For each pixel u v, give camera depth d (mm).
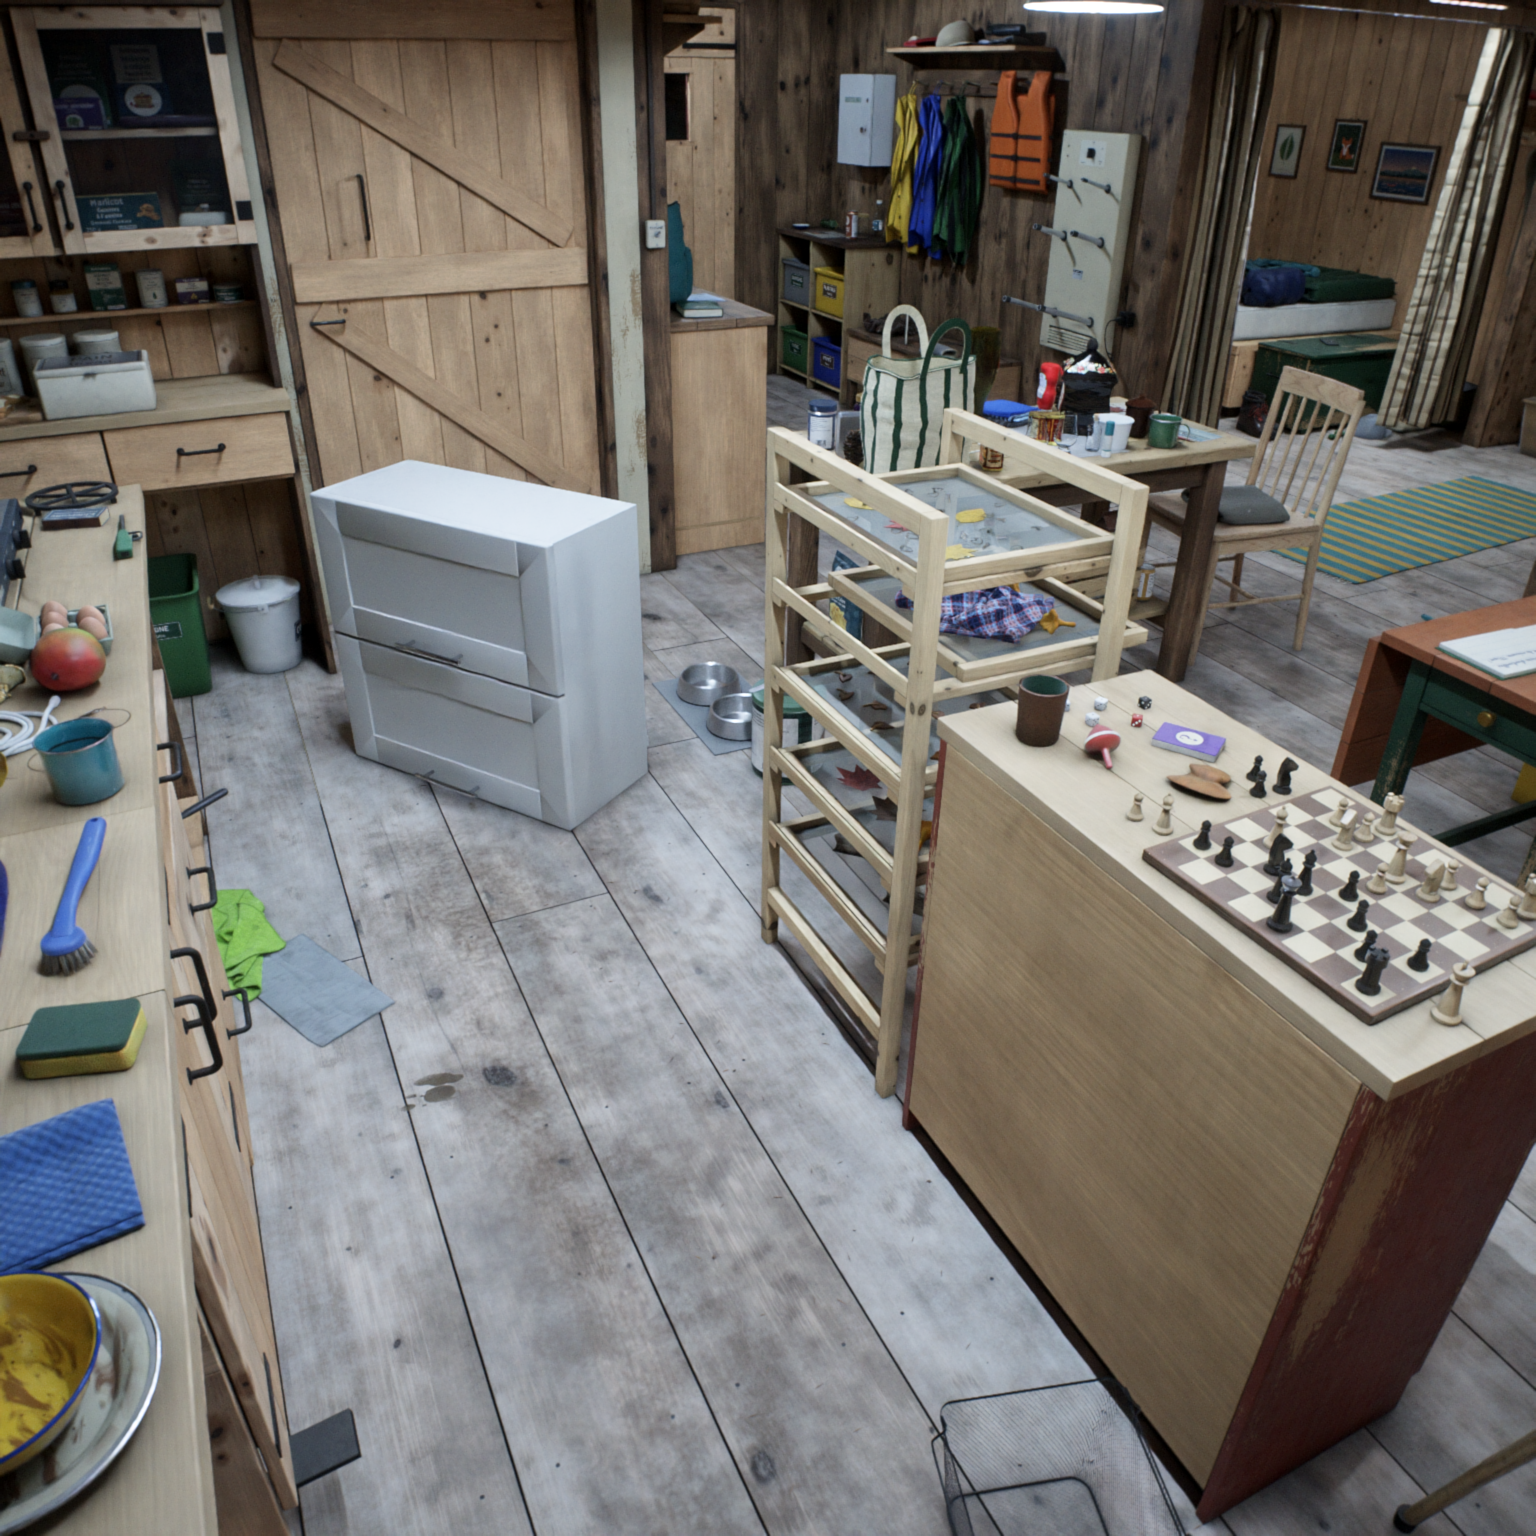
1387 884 1392
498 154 3745
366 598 3035
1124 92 4950
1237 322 6655
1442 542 5034
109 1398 789
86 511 2342
